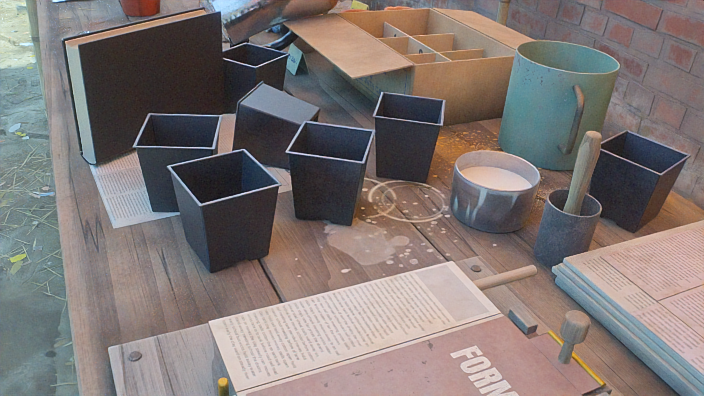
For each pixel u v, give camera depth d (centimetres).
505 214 73.1
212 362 52.0
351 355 48.7
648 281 62.4
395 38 111.8
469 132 99.7
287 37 122.2
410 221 75.7
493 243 72.9
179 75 87.2
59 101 99.6
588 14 218.0
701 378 51.7
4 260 185.2
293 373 46.7
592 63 93.6
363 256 69.0
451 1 291.9
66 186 77.3
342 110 103.8
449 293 56.0
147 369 50.7
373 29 120.3
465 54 108.4
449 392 45.7
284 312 52.4
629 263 64.9
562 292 65.8
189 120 75.7
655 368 55.8
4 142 250.0
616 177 75.4
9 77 310.1
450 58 107.4
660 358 55.1
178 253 67.2
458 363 48.3
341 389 45.3
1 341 156.5
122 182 79.0
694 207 83.7
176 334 54.5
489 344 50.4
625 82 208.6
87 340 55.1
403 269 67.5
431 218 76.6
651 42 196.5
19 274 180.2
